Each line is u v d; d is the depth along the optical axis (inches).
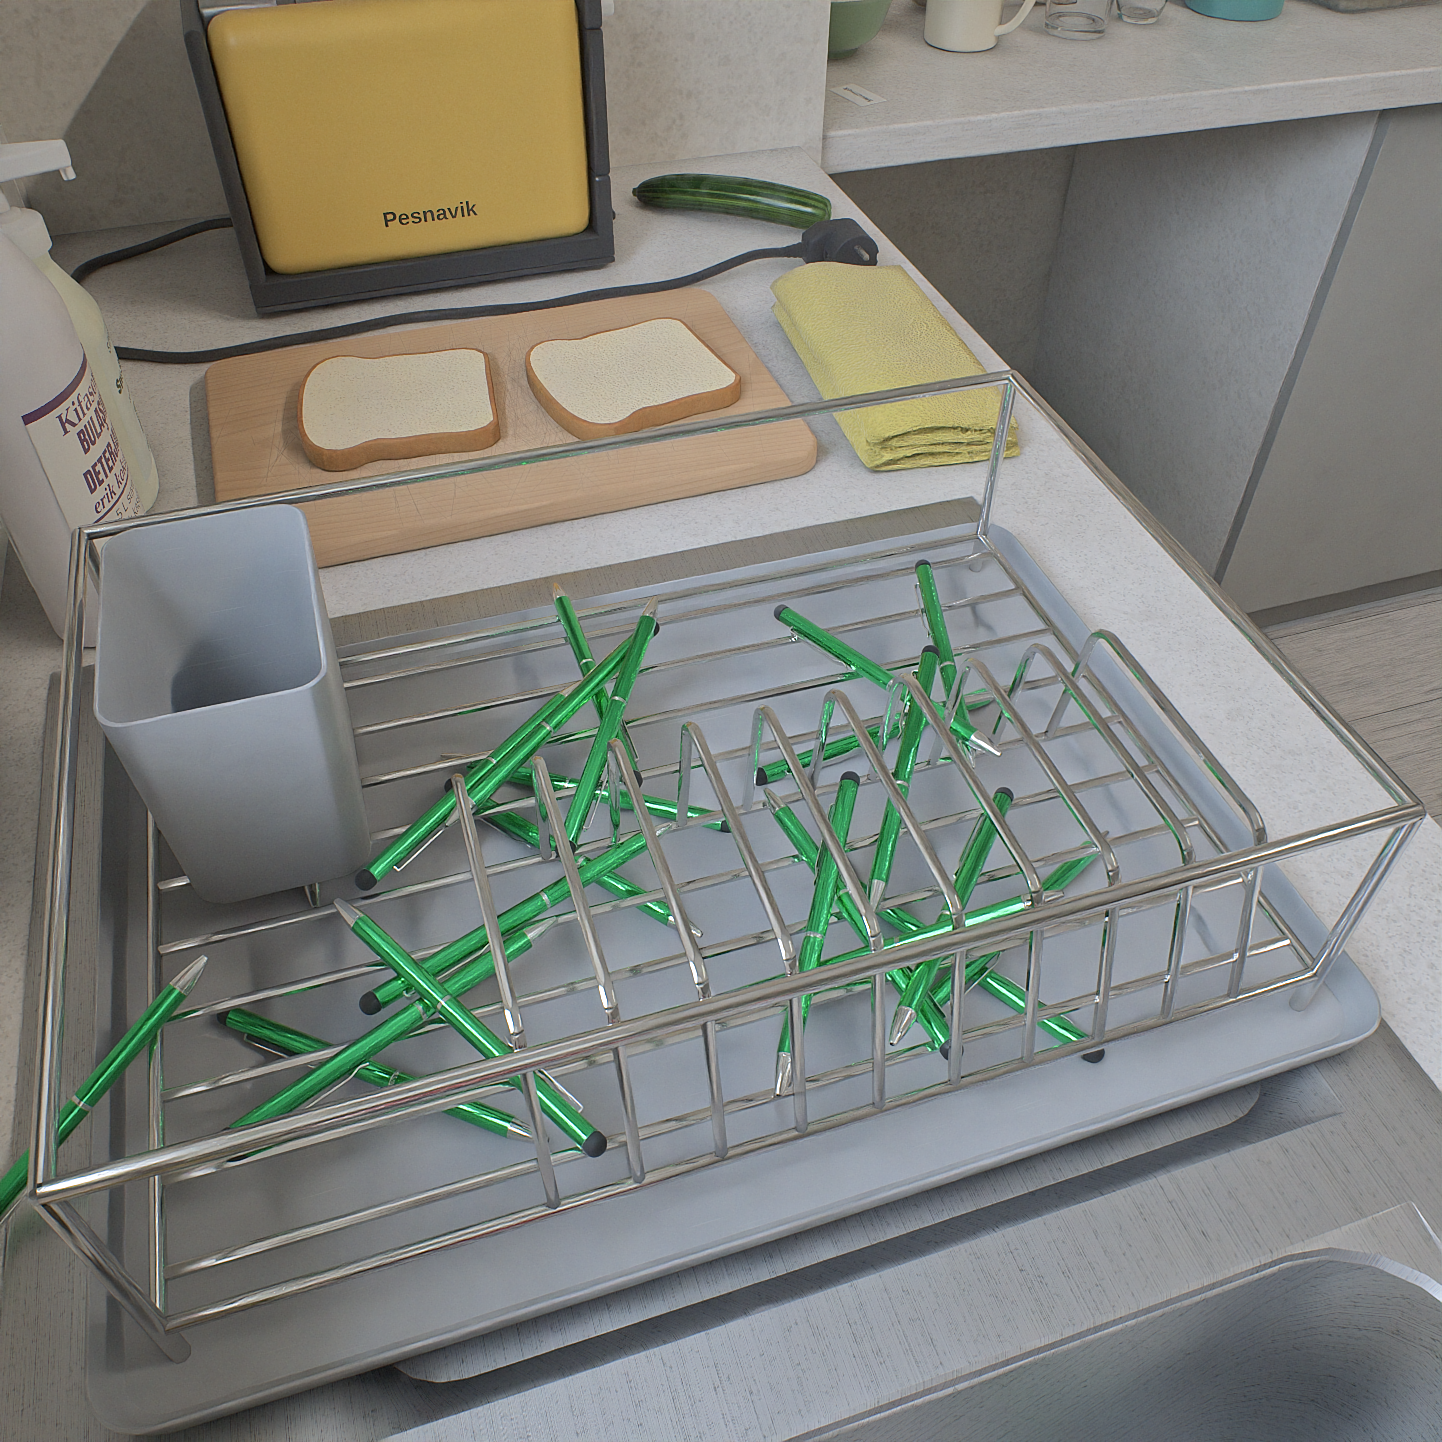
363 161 32.02
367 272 34.00
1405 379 63.74
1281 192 59.49
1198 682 24.30
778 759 22.37
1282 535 69.20
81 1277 16.01
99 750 22.56
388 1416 14.94
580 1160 17.06
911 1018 16.90
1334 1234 16.60
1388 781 15.95
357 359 30.41
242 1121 15.95
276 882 18.73
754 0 39.50
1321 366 61.22
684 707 21.99
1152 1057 18.25
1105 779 20.86
